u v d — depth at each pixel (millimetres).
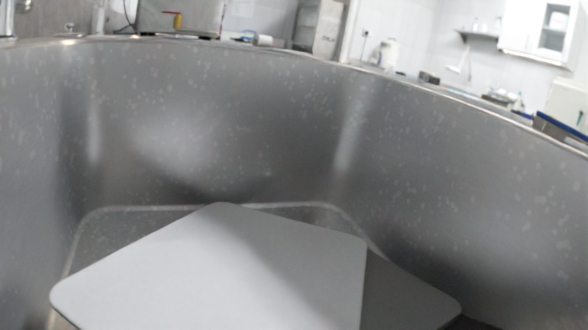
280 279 222
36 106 172
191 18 769
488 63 2690
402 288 229
